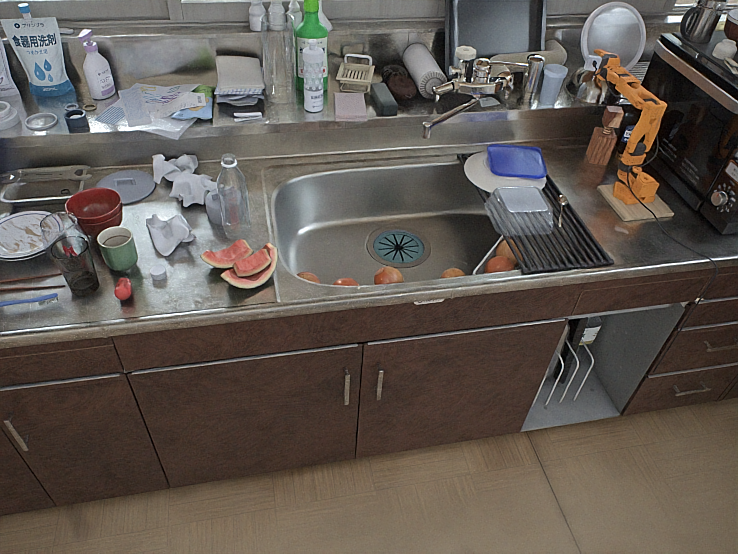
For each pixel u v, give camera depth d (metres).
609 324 2.012
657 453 2.013
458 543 1.757
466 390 1.699
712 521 1.848
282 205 1.619
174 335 1.297
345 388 1.508
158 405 1.458
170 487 1.834
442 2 1.822
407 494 1.859
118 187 1.525
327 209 1.737
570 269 1.406
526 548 1.757
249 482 1.860
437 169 1.731
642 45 1.907
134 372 1.358
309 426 1.663
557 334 1.595
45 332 1.176
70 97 1.644
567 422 1.972
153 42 1.668
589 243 1.470
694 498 1.901
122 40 1.647
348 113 1.622
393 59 1.849
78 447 1.512
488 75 1.649
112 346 1.282
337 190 1.705
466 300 1.417
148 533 1.729
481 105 1.736
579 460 1.978
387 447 1.837
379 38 1.793
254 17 1.688
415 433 1.811
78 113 1.554
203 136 1.588
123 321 1.207
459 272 1.539
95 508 1.774
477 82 1.657
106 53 1.663
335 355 1.462
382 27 1.787
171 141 1.583
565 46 1.938
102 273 1.307
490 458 1.966
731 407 2.169
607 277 1.414
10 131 1.501
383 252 1.709
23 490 1.597
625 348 1.936
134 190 1.520
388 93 1.694
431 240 1.749
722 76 1.463
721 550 1.783
